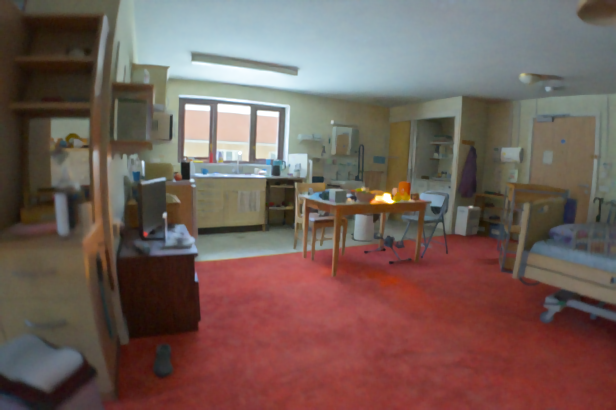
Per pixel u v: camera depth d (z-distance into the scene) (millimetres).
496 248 3910
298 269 2967
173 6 1998
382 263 3229
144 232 1737
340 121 5346
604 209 3237
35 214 1114
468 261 3332
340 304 2231
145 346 1540
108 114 1373
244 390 1276
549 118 3823
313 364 1504
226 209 4170
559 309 1740
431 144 5575
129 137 1483
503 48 2440
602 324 1692
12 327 855
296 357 1561
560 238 1914
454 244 4106
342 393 1283
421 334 1808
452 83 3812
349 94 4922
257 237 4159
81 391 734
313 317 2020
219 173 4626
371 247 3862
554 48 2191
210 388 1268
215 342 1656
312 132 5219
